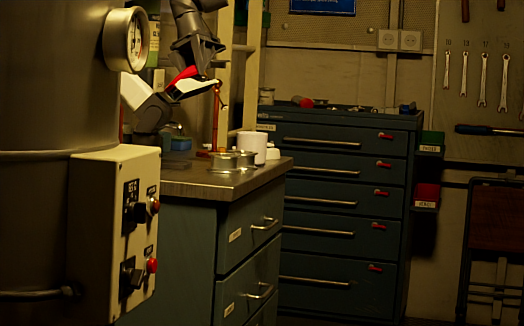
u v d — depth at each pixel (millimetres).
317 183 3630
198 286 1814
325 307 3647
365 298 3586
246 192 1867
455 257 3951
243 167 2021
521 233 3709
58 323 1199
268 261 2195
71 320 1215
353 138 3567
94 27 1201
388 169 3524
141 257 1270
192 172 1948
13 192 1144
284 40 4144
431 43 3907
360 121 3551
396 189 3517
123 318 1877
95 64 1210
